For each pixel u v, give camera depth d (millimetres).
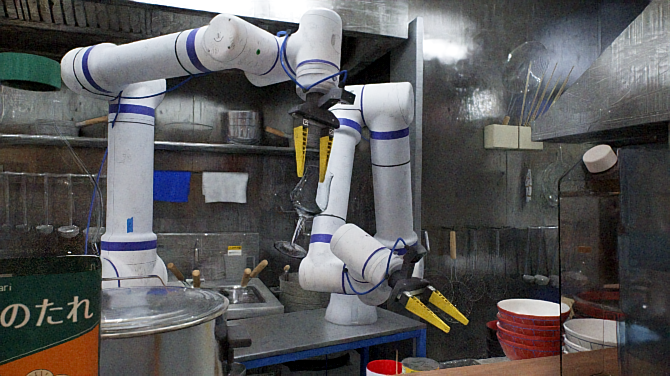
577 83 877
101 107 2342
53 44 2261
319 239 1331
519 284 2352
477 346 2272
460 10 2245
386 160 1498
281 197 2634
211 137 2512
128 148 1361
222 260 2427
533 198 2380
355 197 2709
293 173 2656
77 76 1227
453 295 2028
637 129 809
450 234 2170
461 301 2243
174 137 2452
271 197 2615
